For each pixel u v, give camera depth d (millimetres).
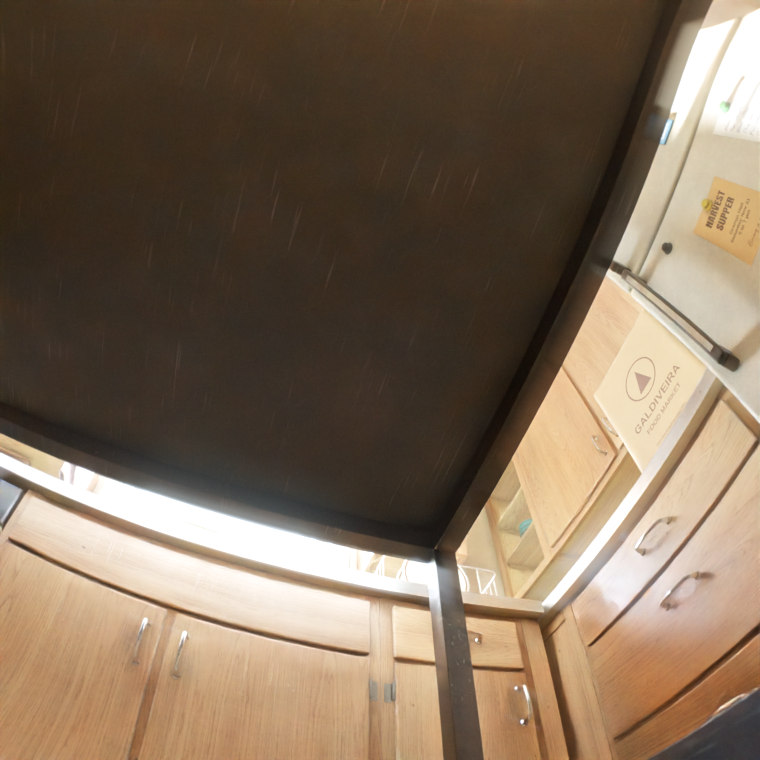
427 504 961
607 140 637
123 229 688
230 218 692
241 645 893
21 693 598
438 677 744
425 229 708
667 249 958
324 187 675
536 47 573
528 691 950
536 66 588
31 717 577
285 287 746
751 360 670
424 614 1119
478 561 2215
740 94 739
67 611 774
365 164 661
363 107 621
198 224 693
